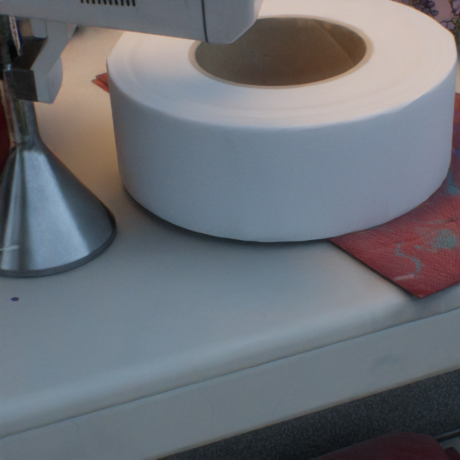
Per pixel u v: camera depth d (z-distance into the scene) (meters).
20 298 0.422
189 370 0.383
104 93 0.598
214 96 0.438
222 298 0.412
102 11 0.362
